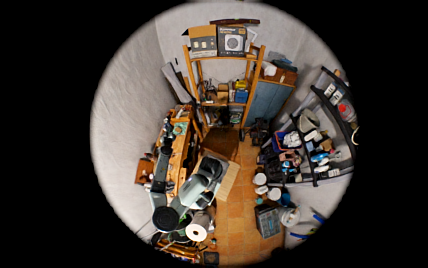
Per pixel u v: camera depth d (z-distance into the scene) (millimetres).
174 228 155
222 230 1007
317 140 646
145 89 770
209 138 2019
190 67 805
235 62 1159
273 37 724
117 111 437
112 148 384
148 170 786
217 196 708
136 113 688
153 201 194
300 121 719
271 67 877
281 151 1172
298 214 758
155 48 692
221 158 913
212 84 1522
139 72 601
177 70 1201
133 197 482
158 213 167
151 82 848
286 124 1017
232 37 586
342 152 397
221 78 1417
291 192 1137
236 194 1392
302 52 709
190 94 1645
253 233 942
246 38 608
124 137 533
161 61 923
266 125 1677
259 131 1676
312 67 657
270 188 1310
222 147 1901
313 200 629
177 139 1048
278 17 418
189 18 505
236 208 1248
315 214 454
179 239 529
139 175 649
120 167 439
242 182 1512
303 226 552
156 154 969
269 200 1290
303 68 825
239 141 1982
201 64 1170
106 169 280
